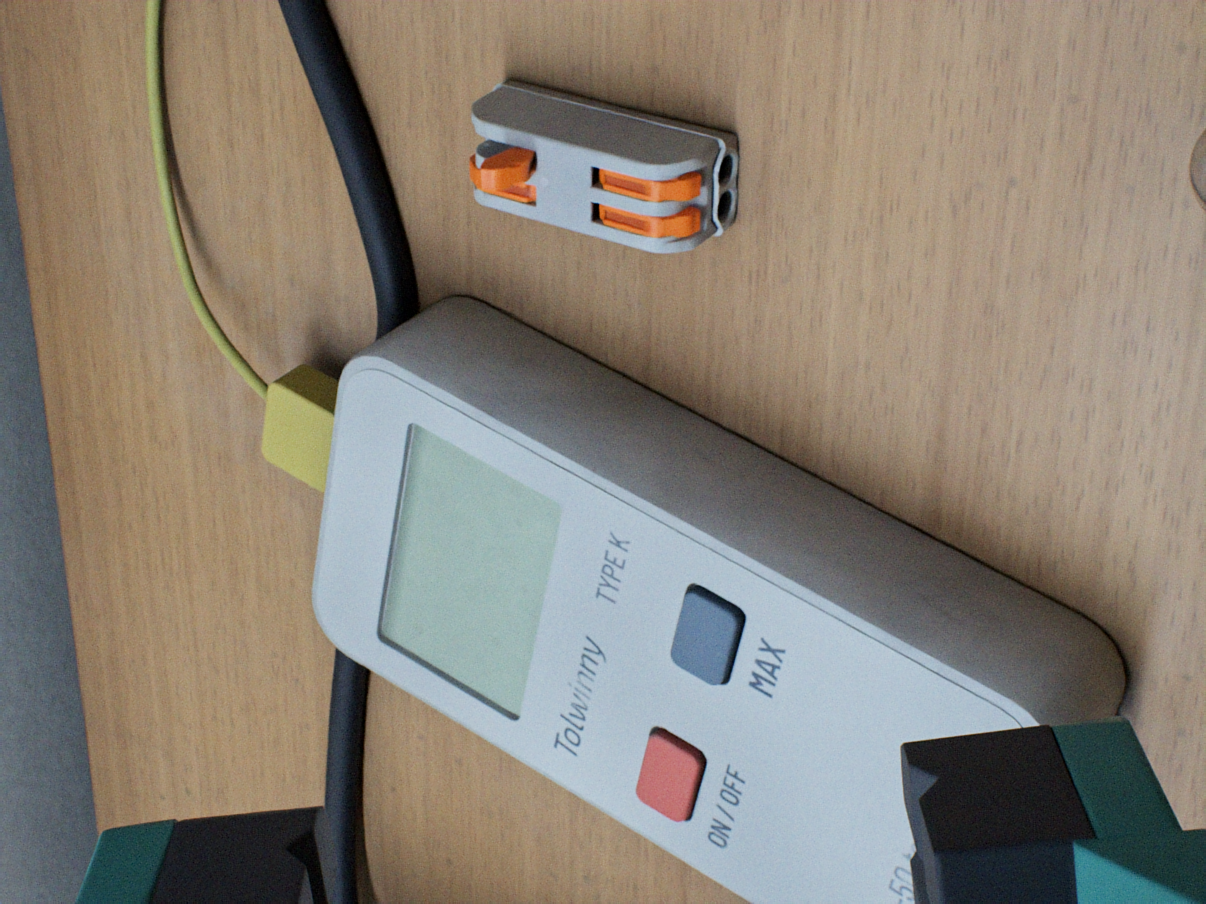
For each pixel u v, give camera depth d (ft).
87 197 1.357
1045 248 1.023
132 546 1.476
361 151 1.202
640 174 1.066
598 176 1.097
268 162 1.263
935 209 1.045
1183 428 1.024
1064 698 1.054
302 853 0.517
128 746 1.573
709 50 1.075
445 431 1.162
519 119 1.105
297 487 1.365
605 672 1.173
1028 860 0.478
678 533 1.105
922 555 1.109
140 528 1.464
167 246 1.337
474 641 1.223
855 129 1.050
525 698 1.215
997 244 1.035
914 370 1.088
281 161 1.257
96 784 1.613
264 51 1.230
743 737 1.140
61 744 1.691
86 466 1.467
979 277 1.048
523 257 1.191
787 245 1.097
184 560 1.453
